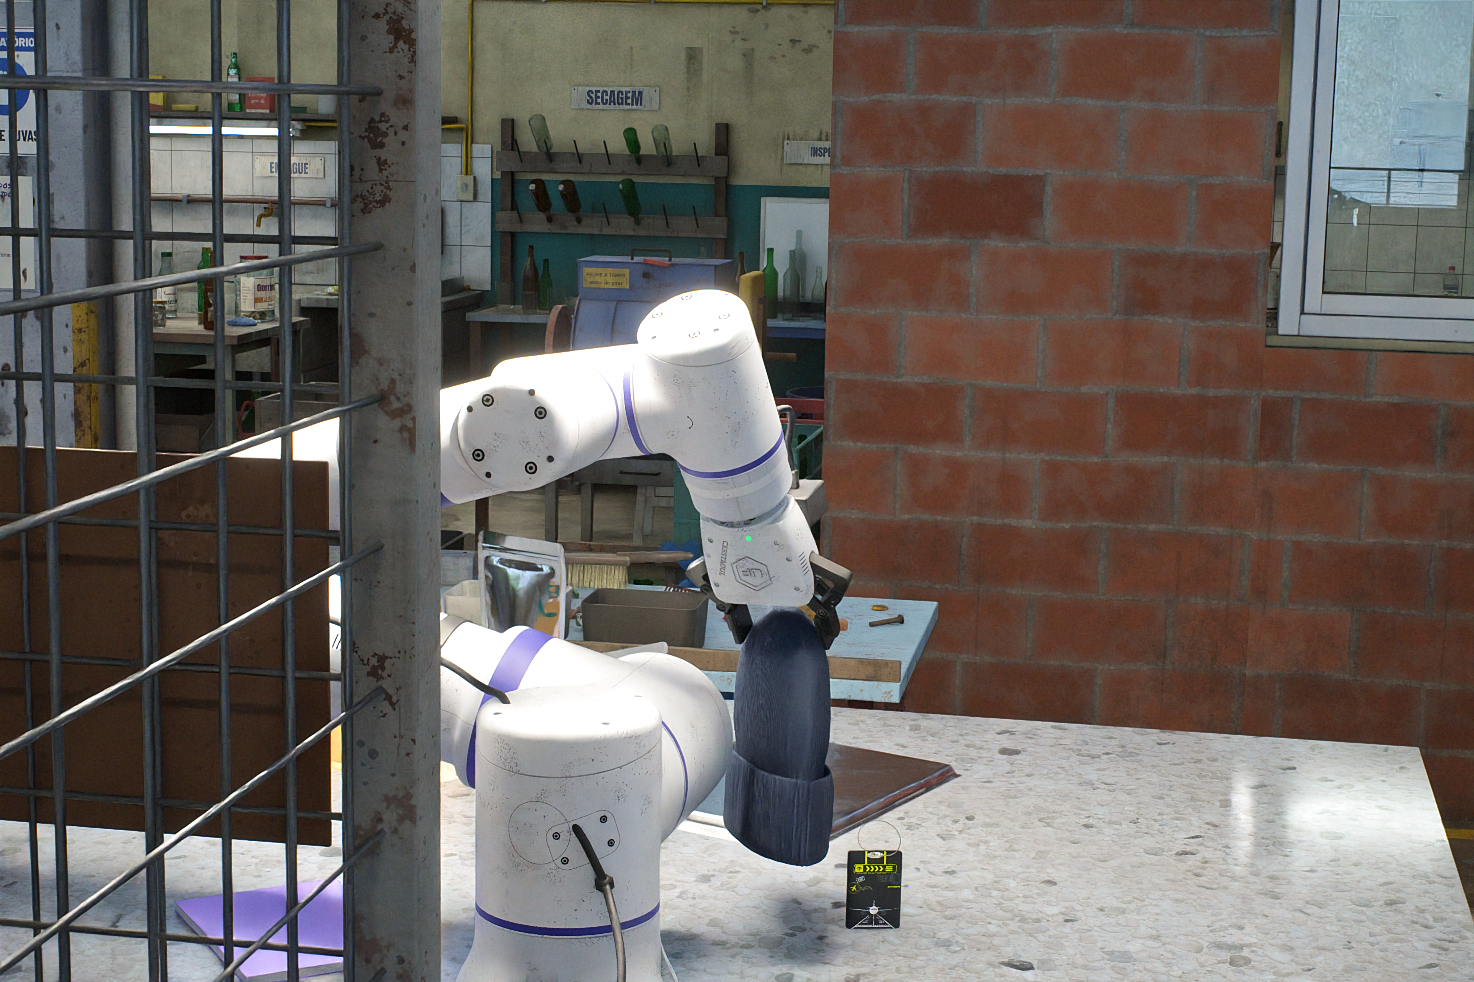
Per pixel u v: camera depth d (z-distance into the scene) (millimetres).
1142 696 5873
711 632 4166
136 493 1195
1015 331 5788
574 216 10573
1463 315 5631
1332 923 2364
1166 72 5627
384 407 1122
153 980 900
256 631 1195
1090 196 5705
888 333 5845
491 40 10588
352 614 1142
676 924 2325
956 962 2237
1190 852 2585
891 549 5928
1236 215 5650
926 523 5902
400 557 1133
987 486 5860
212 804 1190
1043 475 5831
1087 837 2632
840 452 5913
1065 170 5706
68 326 6251
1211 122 5627
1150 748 3006
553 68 10557
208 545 1193
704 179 10514
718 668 3877
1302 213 5642
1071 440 5805
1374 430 5671
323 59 10740
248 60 10804
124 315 6305
